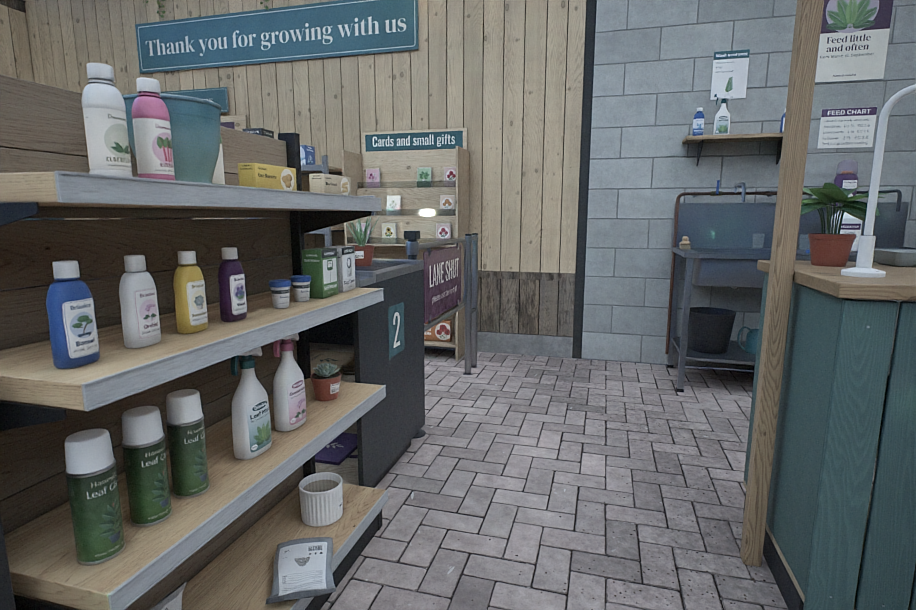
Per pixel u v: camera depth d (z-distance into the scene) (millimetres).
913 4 3084
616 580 1544
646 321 3783
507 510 1910
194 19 4341
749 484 1592
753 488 1568
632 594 1487
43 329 952
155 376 815
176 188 837
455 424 2700
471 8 3754
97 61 4683
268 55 4217
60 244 975
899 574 1248
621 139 3629
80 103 999
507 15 3696
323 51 4087
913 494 1213
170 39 4432
